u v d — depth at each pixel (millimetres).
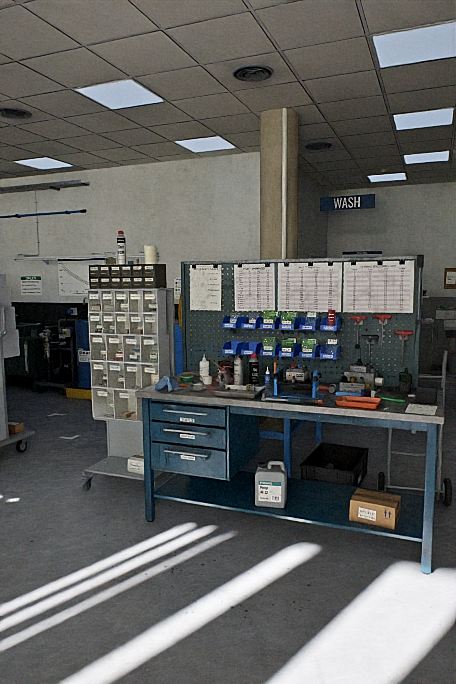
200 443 3250
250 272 3690
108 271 3827
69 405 6775
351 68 3939
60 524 3457
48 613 2529
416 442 5114
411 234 8996
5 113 4898
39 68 3882
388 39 3454
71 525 3442
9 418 6156
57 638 2351
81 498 3869
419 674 2116
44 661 2208
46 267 7949
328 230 9518
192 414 3246
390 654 2231
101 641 2329
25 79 4090
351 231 9368
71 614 2520
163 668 2163
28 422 5973
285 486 3234
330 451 4411
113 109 4814
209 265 3800
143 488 4045
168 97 4530
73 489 4037
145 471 3436
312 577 2815
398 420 2786
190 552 3087
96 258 7580
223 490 3522
